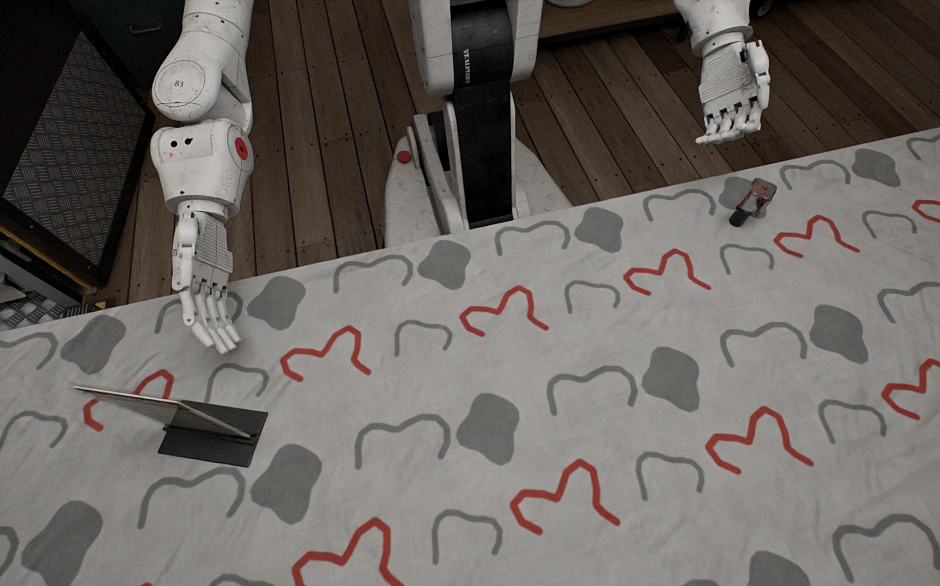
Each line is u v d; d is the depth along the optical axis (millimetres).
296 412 571
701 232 698
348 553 497
